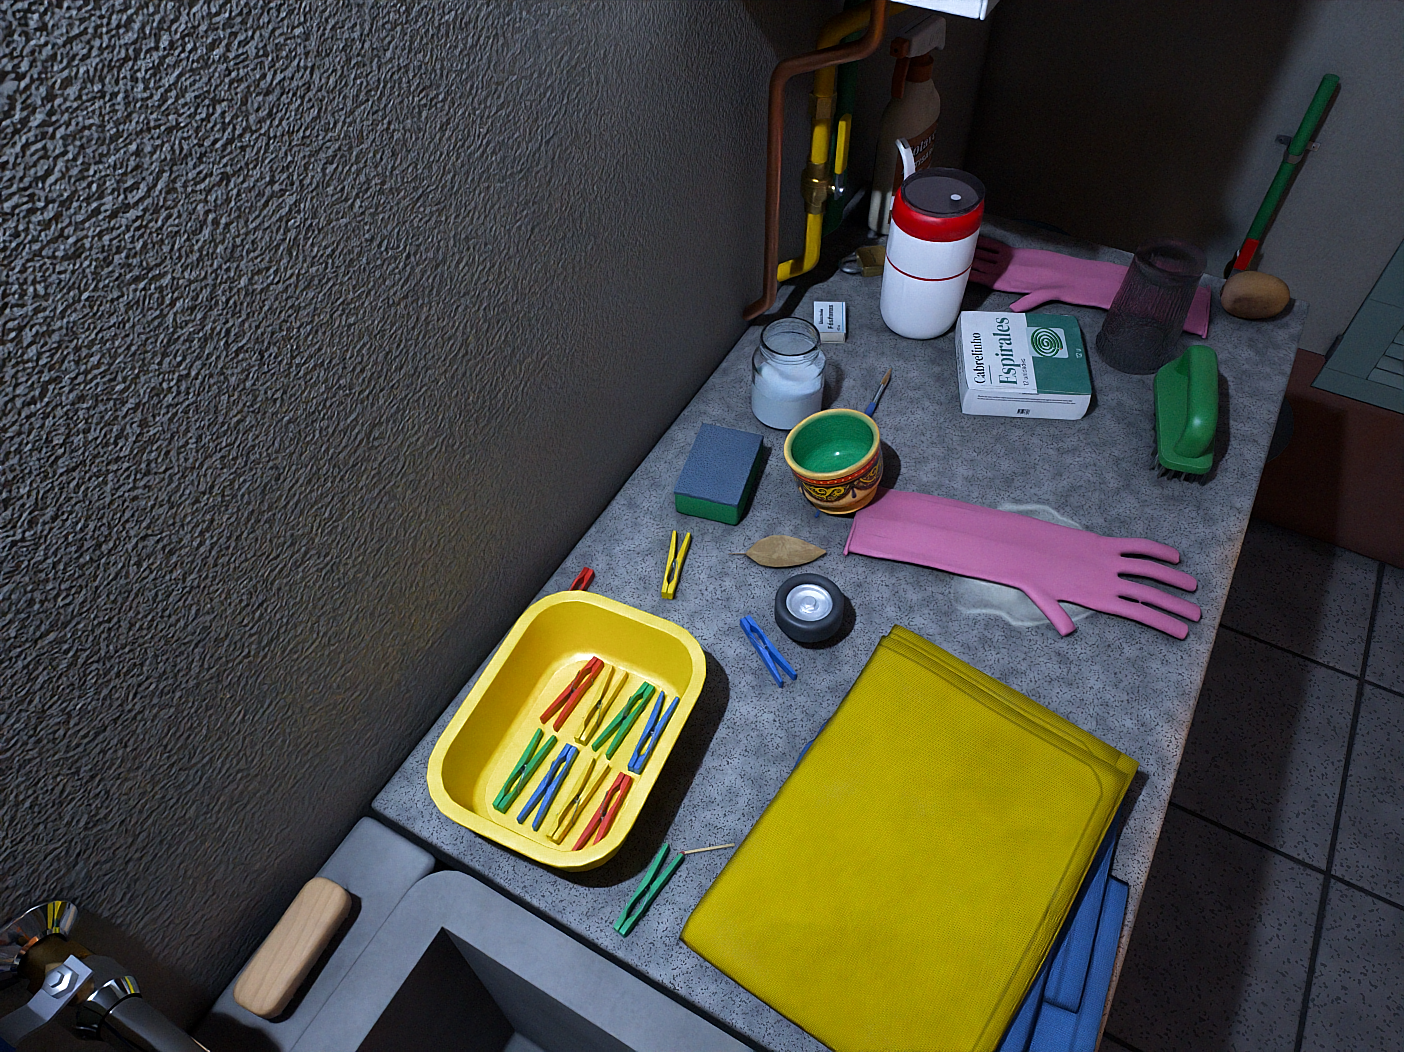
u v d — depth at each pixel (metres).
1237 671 1.797
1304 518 1.958
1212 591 0.885
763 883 0.686
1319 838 1.603
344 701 0.705
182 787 0.590
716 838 0.758
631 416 0.949
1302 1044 1.420
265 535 0.572
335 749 0.718
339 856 0.758
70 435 0.440
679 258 0.911
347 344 0.572
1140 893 0.724
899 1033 0.629
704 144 0.870
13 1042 0.464
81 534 0.464
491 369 0.711
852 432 0.948
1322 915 1.531
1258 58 1.438
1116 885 0.721
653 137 0.788
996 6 1.569
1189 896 1.553
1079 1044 0.654
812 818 0.714
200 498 0.519
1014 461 0.989
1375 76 1.381
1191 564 0.904
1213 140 1.547
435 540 0.730
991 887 0.686
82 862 0.542
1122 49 1.521
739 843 0.755
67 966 0.490
